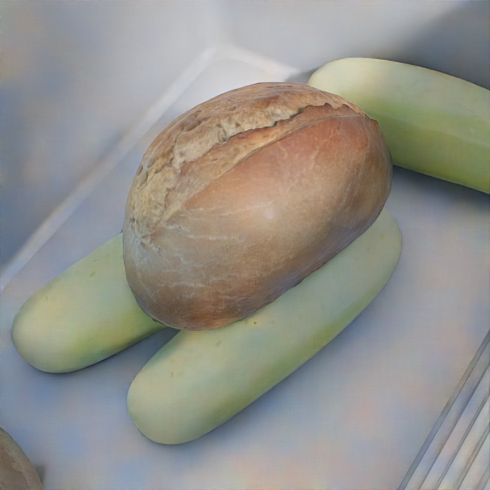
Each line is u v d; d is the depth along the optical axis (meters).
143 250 0.324
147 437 0.372
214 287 0.321
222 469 0.384
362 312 0.422
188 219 0.308
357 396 0.399
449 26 0.416
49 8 0.389
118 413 0.400
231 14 0.494
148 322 0.392
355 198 0.331
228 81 0.508
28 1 0.376
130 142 0.485
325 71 0.442
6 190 0.417
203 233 0.309
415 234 0.445
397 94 0.422
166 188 0.316
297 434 0.391
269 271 0.321
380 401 0.398
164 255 0.318
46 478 0.386
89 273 0.378
